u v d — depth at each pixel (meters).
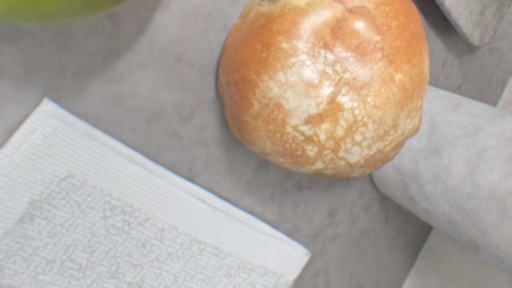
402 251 0.312
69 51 0.171
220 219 0.208
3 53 0.159
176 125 0.201
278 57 0.181
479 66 0.340
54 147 0.163
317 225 0.260
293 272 0.237
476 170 0.227
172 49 0.195
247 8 0.199
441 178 0.238
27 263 0.164
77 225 0.172
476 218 0.222
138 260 0.189
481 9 0.301
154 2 0.188
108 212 0.179
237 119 0.190
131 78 0.186
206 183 0.214
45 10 0.123
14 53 0.161
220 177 0.218
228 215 0.214
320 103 0.179
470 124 0.246
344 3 0.195
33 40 0.164
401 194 0.262
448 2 0.279
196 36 0.201
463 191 0.228
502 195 0.214
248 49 0.187
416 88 0.202
